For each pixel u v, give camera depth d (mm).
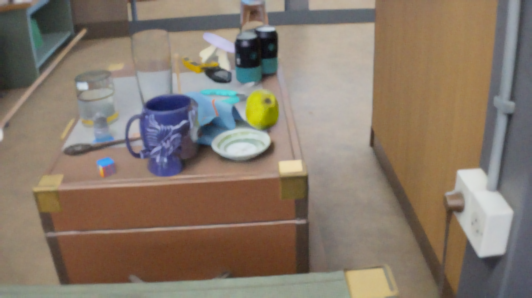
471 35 1160
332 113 2628
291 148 942
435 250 1502
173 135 841
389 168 2034
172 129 832
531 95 628
